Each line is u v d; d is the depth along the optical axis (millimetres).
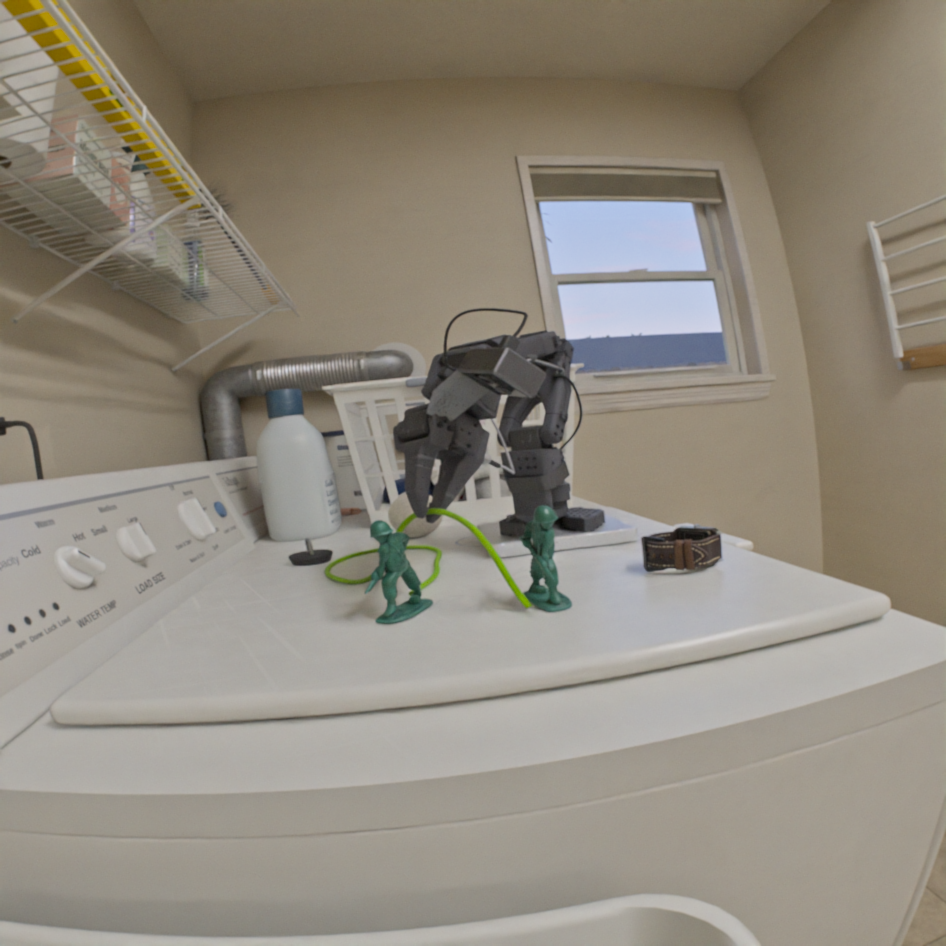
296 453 920
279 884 223
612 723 260
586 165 1683
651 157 1697
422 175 1638
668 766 239
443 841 229
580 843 237
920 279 1253
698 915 171
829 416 1741
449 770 232
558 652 319
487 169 1657
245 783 226
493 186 1663
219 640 386
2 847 206
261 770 238
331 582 545
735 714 249
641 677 308
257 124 1568
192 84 1436
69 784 216
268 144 1578
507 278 1686
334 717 293
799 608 332
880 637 302
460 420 457
